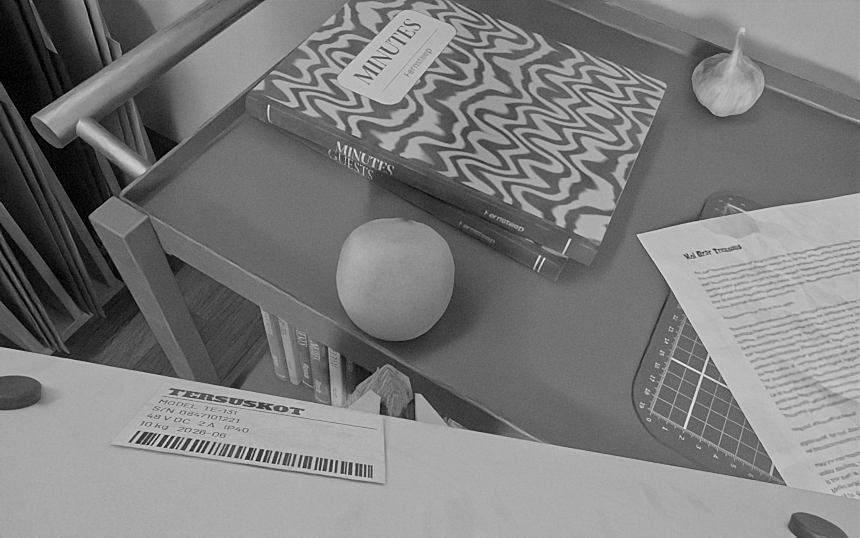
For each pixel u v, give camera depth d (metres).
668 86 0.528
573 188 0.399
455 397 0.333
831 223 0.450
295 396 0.701
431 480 0.070
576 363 0.368
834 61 0.575
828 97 0.521
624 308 0.393
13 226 0.943
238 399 0.080
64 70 0.847
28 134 0.890
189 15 0.457
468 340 0.370
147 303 0.439
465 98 0.440
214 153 0.435
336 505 0.061
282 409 0.079
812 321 0.396
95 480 0.057
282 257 0.391
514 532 0.063
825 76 0.588
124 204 0.378
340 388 0.641
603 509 0.071
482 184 0.394
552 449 0.084
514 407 0.348
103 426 0.067
